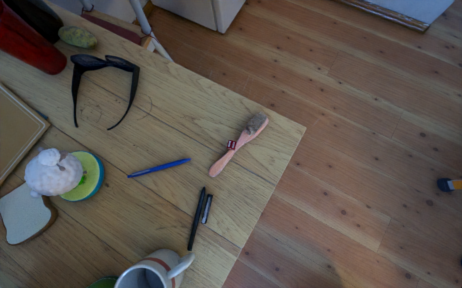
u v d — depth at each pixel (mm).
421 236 985
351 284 971
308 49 1253
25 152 446
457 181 914
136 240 393
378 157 1081
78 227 409
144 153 429
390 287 953
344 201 1052
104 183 423
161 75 465
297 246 1029
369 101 1149
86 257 395
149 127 440
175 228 391
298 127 410
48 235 411
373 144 1098
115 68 481
